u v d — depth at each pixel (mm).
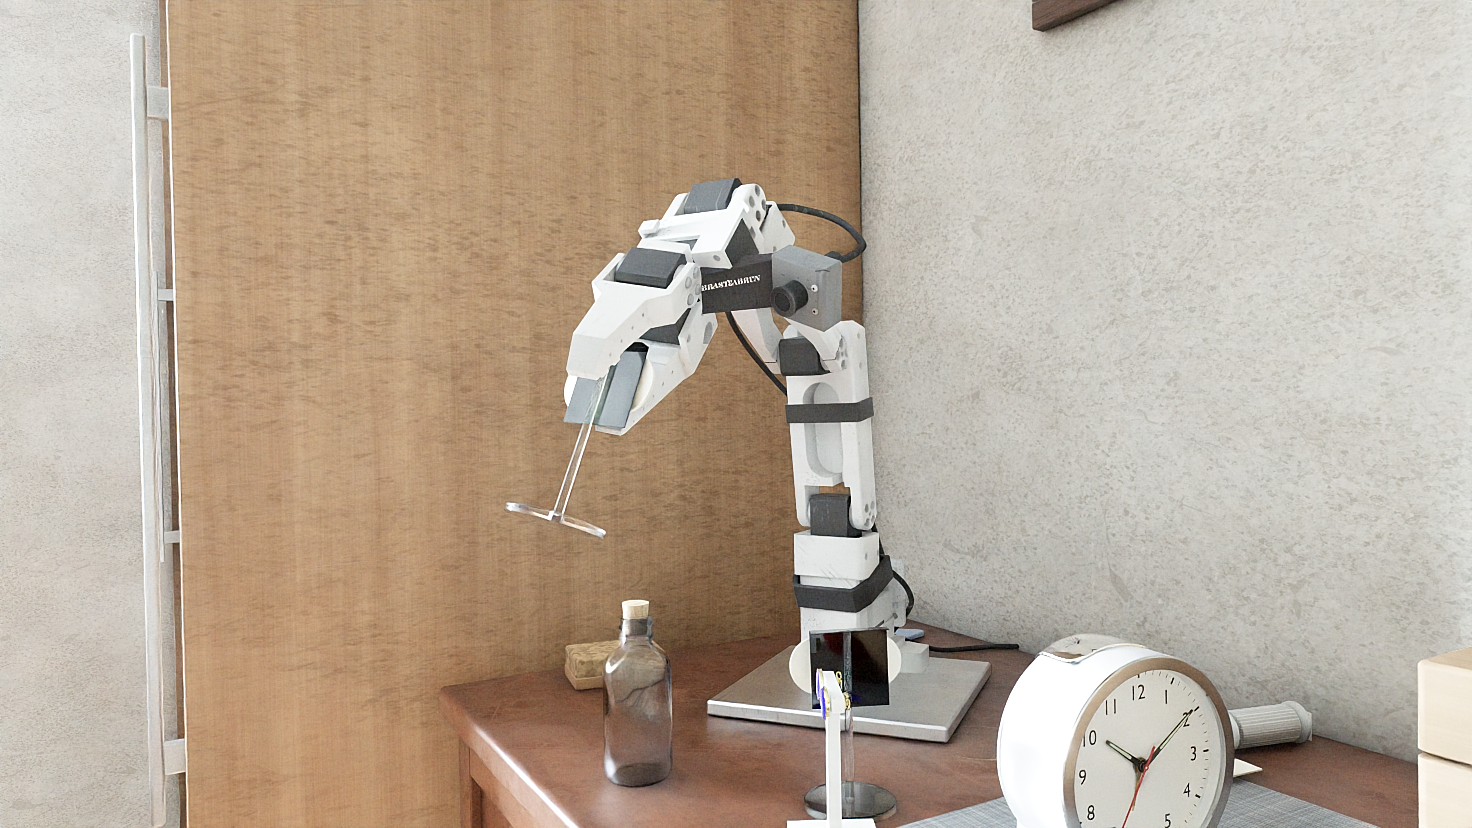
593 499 896
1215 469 698
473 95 842
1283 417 655
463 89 838
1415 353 585
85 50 2067
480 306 845
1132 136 751
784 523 995
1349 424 618
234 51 753
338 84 790
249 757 760
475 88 843
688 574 943
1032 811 445
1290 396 650
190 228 740
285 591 772
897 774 581
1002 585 879
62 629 2050
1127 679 435
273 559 768
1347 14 614
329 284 787
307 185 779
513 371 860
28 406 2021
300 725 778
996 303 878
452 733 835
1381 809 521
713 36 954
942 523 945
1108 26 768
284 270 771
